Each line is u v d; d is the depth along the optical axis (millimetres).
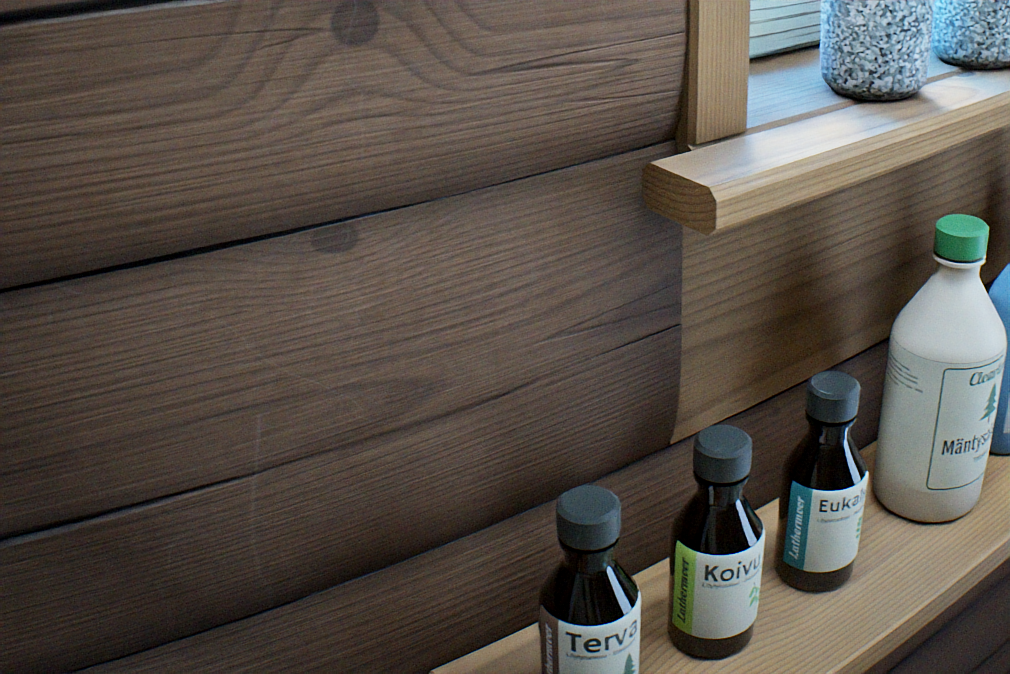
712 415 557
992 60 628
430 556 455
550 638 412
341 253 404
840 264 605
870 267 624
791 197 474
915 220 647
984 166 689
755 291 561
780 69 641
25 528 332
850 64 567
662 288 509
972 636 837
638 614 420
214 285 373
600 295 485
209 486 378
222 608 390
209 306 371
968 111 560
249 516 389
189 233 367
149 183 350
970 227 550
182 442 368
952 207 672
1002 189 711
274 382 389
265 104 373
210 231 372
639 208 493
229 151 367
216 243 375
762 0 652
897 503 567
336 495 412
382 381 419
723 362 555
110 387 348
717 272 540
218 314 373
